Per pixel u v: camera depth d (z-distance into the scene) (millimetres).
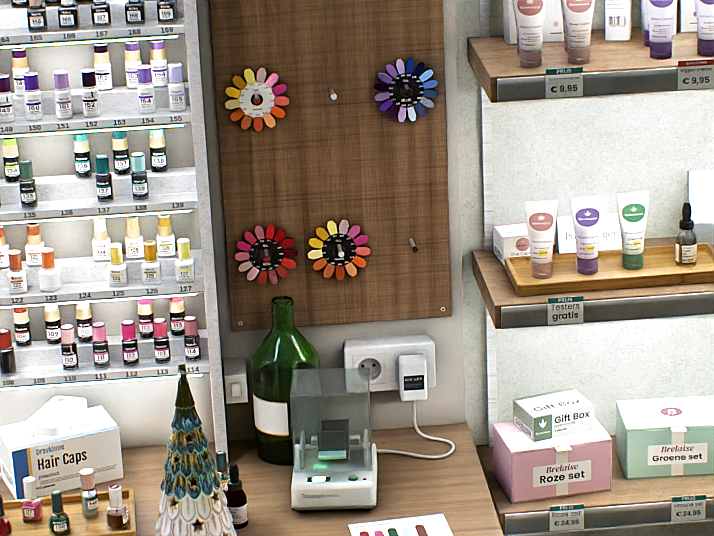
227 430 3321
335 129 3147
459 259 3250
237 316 3242
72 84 3098
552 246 3089
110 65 3069
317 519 3043
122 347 3182
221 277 3227
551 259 3094
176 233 3195
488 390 3341
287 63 3104
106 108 3076
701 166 3250
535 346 3336
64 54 3081
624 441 3232
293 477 3071
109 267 3129
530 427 3174
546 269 3093
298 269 3223
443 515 3033
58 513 3002
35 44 2991
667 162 3243
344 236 3201
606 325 3333
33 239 3147
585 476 3184
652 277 3062
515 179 3231
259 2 3067
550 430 3175
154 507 3105
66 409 3215
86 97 3029
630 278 3059
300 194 3179
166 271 3176
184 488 2894
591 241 3091
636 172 3244
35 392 3270
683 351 3361
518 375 3352
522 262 3165
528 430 3184
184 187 3130
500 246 3196
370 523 3019
